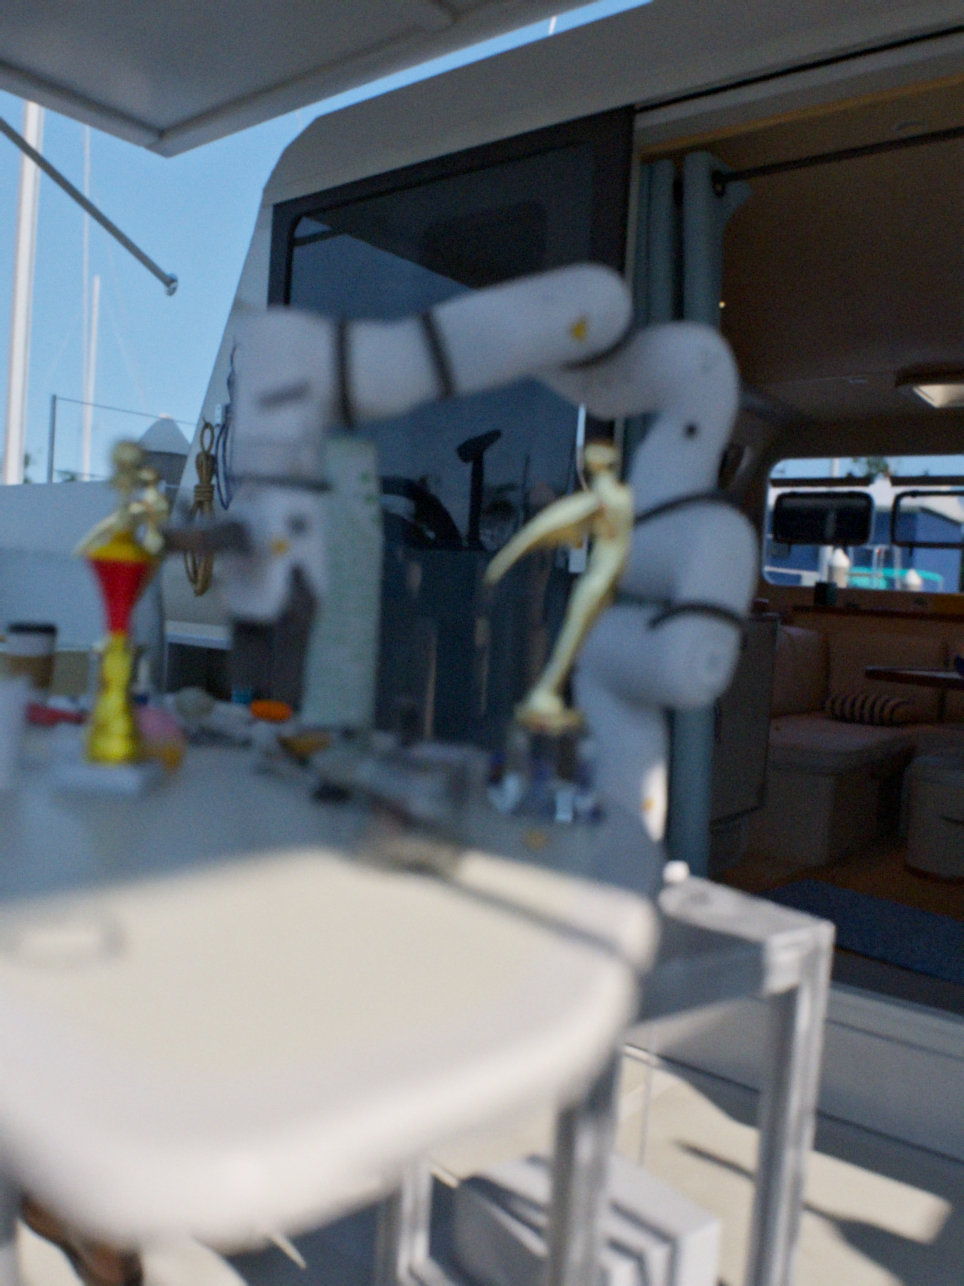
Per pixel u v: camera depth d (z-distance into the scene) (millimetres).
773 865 3604
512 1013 443
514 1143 1663
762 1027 1885
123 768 823
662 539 995
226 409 2861
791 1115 1027
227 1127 333
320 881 621
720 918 1045
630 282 2300
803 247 3030
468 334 924
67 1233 1295
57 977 446
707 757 2291
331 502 1069
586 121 2139
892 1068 1736
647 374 1021
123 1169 312
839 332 3832
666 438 1041
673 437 1038
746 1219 1482
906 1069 1721
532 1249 1007
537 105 2206
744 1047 1907
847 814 3796
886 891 3351
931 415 5034
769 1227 1042
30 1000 419
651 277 2312
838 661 4982
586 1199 867
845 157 2096
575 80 2204
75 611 3437
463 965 495
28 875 591
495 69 2341
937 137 1978
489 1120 379
